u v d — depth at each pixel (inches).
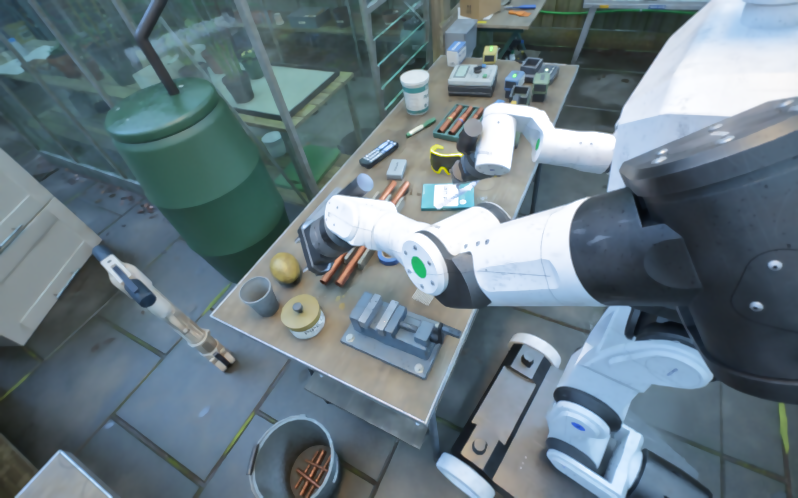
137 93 47.44
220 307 36.90
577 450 40.02
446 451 54.11
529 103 51.19
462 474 45.17
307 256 30.86
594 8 105.95
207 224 50.51
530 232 12.47
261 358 67.88
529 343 54.78
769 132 6.62
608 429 30.49
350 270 36.45
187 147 43.42
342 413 59.60
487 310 67.99
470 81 54.59
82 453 61.06
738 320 7.96
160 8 39.43
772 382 7.84
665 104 11.29
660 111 11.40
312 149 82.43
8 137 144.39
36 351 75.78
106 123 43.32
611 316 28.30
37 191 81.10
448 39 73.61
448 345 31.08
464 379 60.46
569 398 31.78
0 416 67.41
